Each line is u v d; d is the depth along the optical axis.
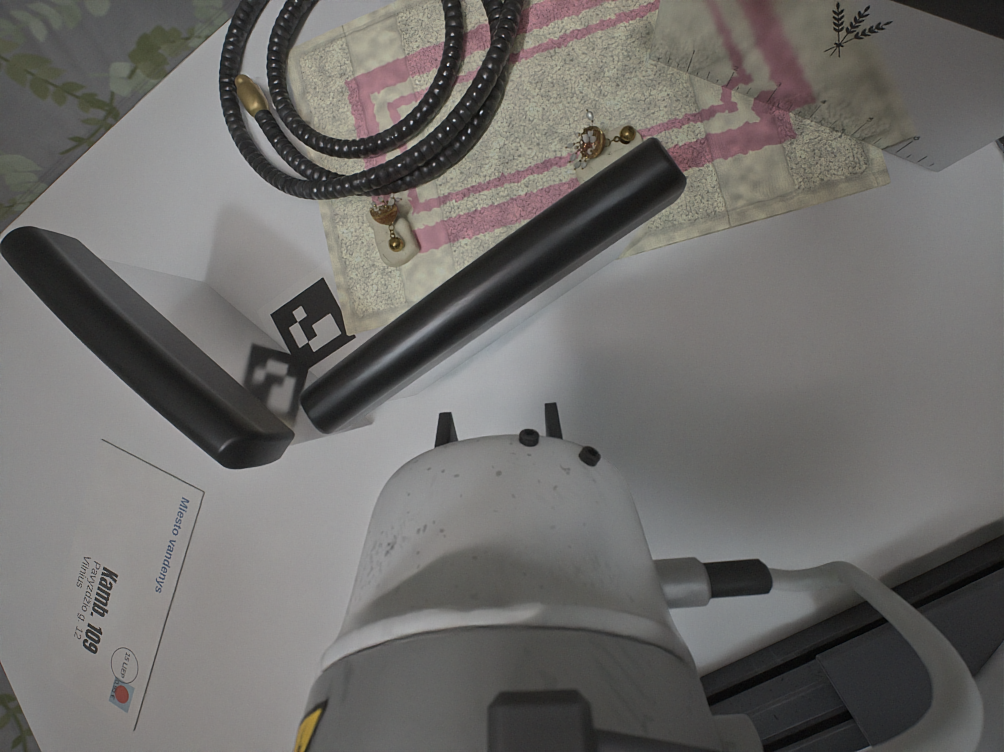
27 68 0.286
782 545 0.255
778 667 0.241
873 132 0.232
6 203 0.355
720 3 0.207
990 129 0.197
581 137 0.256
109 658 0.350
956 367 0.237
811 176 0.247
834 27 0.190
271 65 0.301
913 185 0.241
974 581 0.222
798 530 0.253
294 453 0.317
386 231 0.288
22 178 0.345
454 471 0.105
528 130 0.279
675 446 0.267
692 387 0.265
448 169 0.289
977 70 0.176
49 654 0.363
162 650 0.342
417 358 0.164
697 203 0.259
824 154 0.246
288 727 0.320
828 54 0.203
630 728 0.057
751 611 0.259
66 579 0.358
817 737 0.216
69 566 0.357
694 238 0.264
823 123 0.244
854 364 0.247
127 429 0.347
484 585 0.081
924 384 0.241
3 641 0.377
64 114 0.323
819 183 0.247
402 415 0.301
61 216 0.360
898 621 0.076
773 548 0.256
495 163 0.283
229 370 0.242
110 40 0.298
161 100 0.339
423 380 0.263
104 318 0.194
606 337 0.274
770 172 0.252
